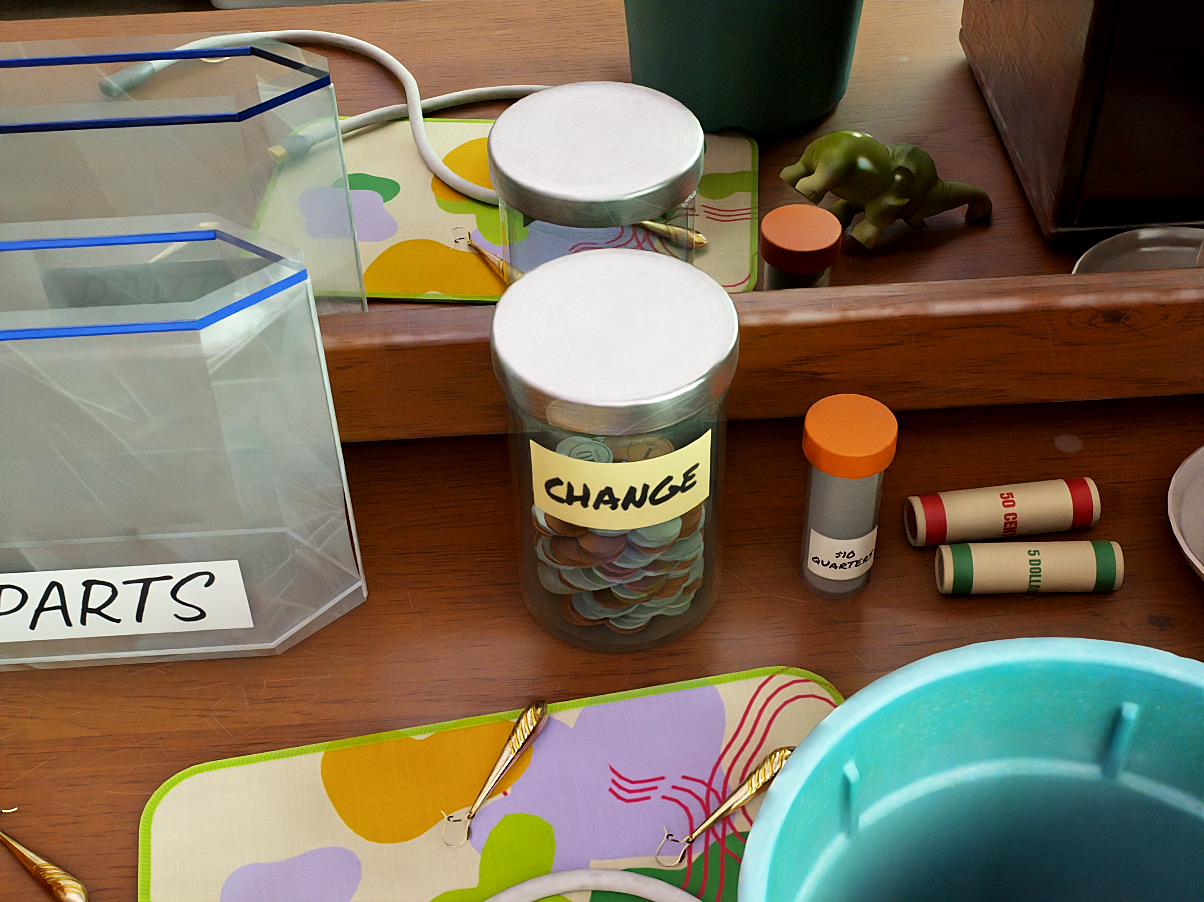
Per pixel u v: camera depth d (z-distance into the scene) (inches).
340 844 21.91
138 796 22.67
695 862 21.58
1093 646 16.03
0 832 22.14
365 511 26.64
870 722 15.65
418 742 23.11
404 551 25.96
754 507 26.50
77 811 22.51
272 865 21.70
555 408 20.97
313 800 22.43
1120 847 17.29
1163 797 16.63
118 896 21.52
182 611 23.39
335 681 24.07
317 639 24.67
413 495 26.88
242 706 23.77
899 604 24.92
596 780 22.57
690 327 21.74
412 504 26.73
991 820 17.34
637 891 21.06
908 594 25.06
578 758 22.85
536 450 21.93
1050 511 25.44
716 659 24.21
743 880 14.27
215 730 23.47
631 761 22.79
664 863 21.58
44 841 22.17
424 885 21.42
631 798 22.34
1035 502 25.43
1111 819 17.09
